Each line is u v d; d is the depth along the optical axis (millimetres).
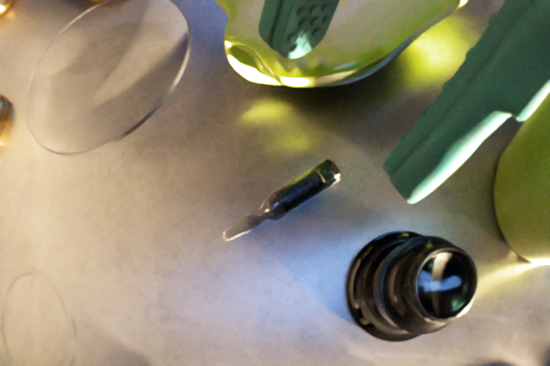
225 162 143
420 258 83
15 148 156
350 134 143
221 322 124
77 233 139
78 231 139
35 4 196
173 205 139
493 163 135
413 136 64
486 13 162
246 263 131
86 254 135
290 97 150
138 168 145
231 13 131
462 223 128
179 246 134
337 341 119
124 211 140
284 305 125
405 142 66
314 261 129
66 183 146
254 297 127
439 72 150
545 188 82
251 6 130
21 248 138
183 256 133
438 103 56
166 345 123
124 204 141
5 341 124
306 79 118
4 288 132
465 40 155
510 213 111
